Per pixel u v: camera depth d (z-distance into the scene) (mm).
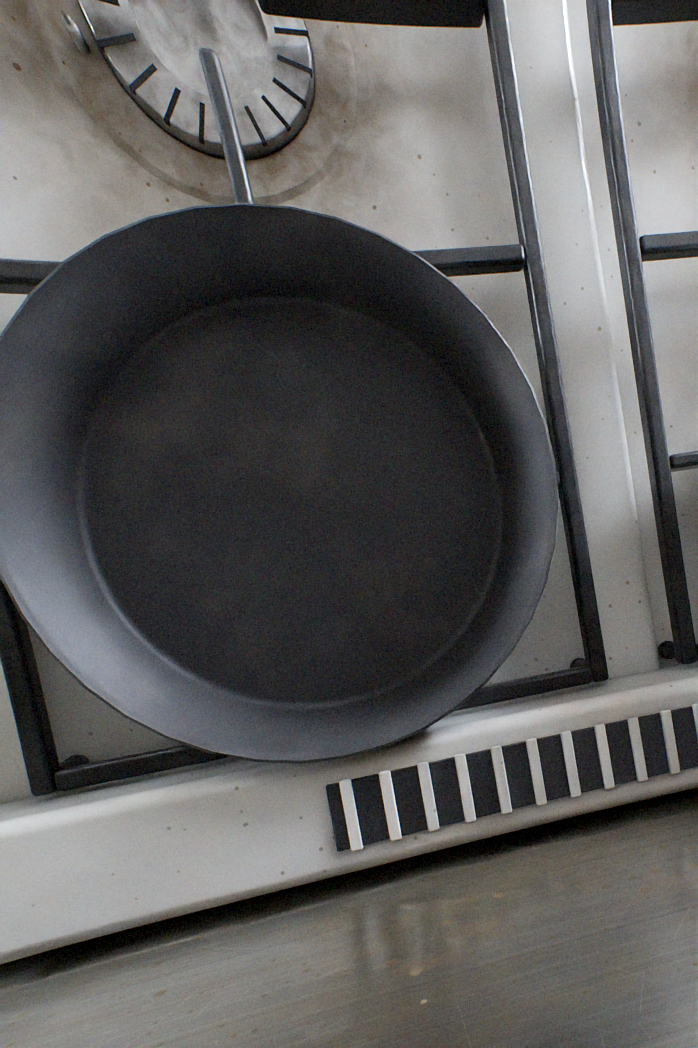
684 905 295
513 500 406
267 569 391
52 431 351
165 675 372
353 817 367
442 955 288
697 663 476
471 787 382
